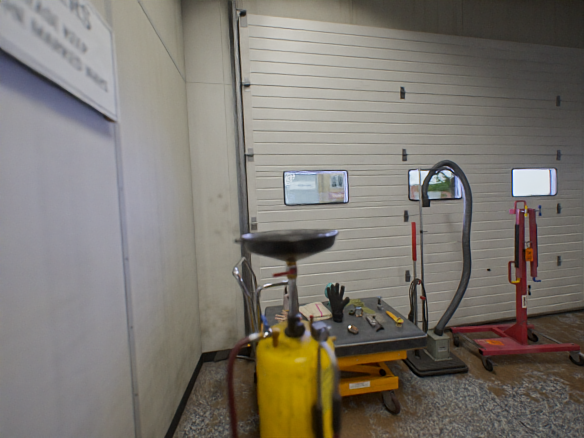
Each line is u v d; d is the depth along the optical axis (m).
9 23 0.467
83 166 0.689
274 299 1.844
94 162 0.735
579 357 1.580
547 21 2.299
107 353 0.751
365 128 1.936
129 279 0.888
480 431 1.154
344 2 1.932
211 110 1.771
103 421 0.719
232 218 1.820
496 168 2.175
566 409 1.255
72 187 0.645
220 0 1.762
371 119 1.944
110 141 0.819
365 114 1.933
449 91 2.066
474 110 2.117
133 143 0.969
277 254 0.697
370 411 1.297
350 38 1.893
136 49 1.031
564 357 1.679
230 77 1.789
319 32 1.851
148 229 1.059
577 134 2.334
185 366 1.437
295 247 0.684
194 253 1.736
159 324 1.121
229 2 1.770
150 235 1.075
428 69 2.024
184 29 1.724
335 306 1.387
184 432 1.220
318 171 1.866
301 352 0.772
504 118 2.176
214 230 1.798
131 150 0.951
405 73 1.987
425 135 2.036
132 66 0.991
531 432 1.137
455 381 1.493
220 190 1.798
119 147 0.866
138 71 1.039
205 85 1.759
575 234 2.364
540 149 2.259
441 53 2.044
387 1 1.998
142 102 1.062
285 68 1.808
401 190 2.009
